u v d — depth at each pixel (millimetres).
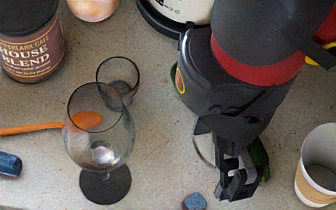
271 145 913
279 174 895
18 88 940
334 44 514
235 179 655
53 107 929
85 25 989
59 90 941
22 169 887
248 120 610
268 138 918
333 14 483
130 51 972
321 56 519
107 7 946
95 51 970
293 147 913
